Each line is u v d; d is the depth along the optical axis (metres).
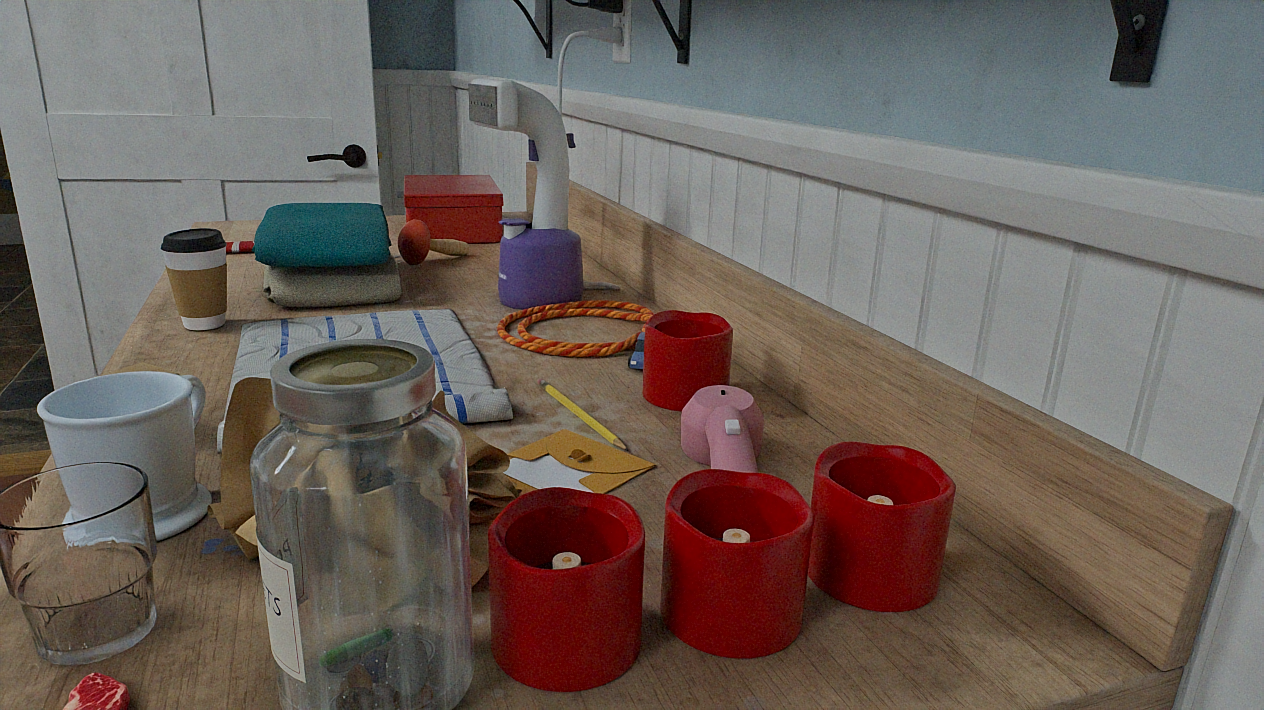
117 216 2.329
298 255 1.032
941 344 0.635
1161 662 0.460
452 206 1.412
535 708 0.422
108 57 2.200
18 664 0.442
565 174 1.065
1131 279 0.481
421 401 0.370
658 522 0.595
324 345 0.399
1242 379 0.428
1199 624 0.462
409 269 1.263
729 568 0.443
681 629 0.471
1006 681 0.450
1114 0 0.446
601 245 1.311
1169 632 0.454
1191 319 0.450
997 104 0.564
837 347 0.727
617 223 1.232
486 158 2.228
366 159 2.379
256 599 0.499
